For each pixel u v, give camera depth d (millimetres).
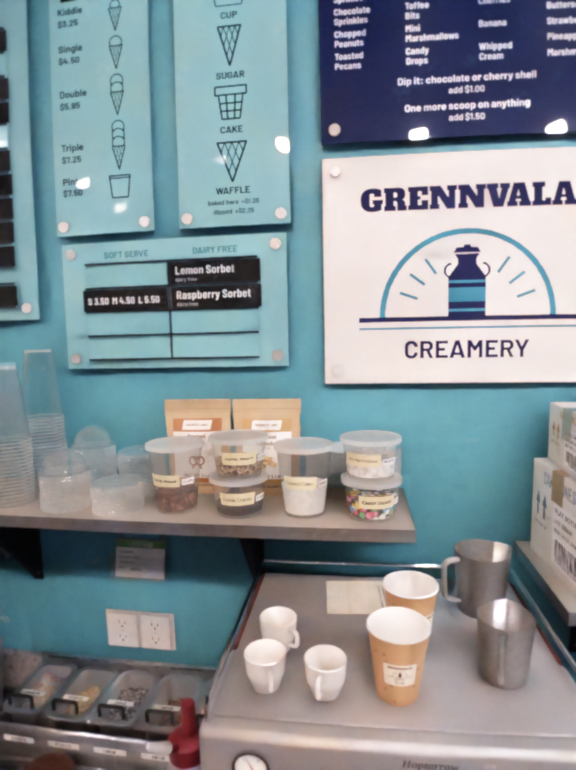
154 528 934
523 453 1069
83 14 1070
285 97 1032
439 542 1115
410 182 1018
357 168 1029
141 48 1061
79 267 1134
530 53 959
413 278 1037
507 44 963
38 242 1168
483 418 1073
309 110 1053
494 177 994
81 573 1247
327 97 1021
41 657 1236
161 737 1019
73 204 1120
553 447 988
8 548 1148
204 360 1117
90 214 1117
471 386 1069
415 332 1049
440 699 689
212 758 649
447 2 969
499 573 865
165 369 1158
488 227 1006
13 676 1284
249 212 1069
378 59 999
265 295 1083
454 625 870
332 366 1080
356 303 1059
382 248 1039
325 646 736
